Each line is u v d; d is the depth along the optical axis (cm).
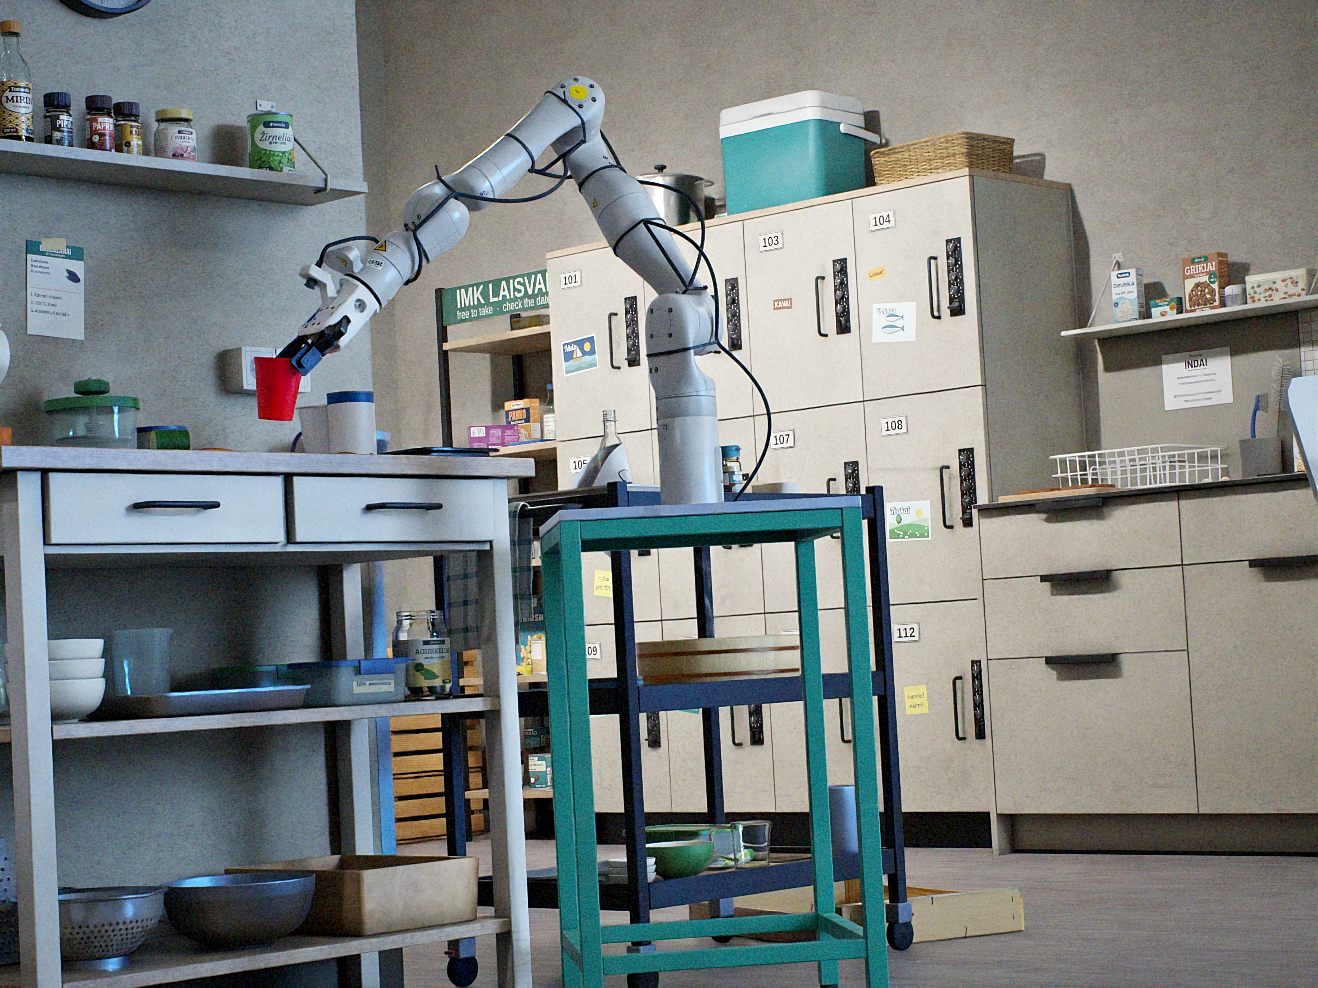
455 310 874.5
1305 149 705.1
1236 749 649.4
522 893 433.3
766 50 831.6
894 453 737.2
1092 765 677.4
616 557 445.1
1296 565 638.7
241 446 452.3
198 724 389.7
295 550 405.8
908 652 733.5
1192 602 658.0
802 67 821.7
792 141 777.9
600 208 419.9
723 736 779.0
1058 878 620.9
